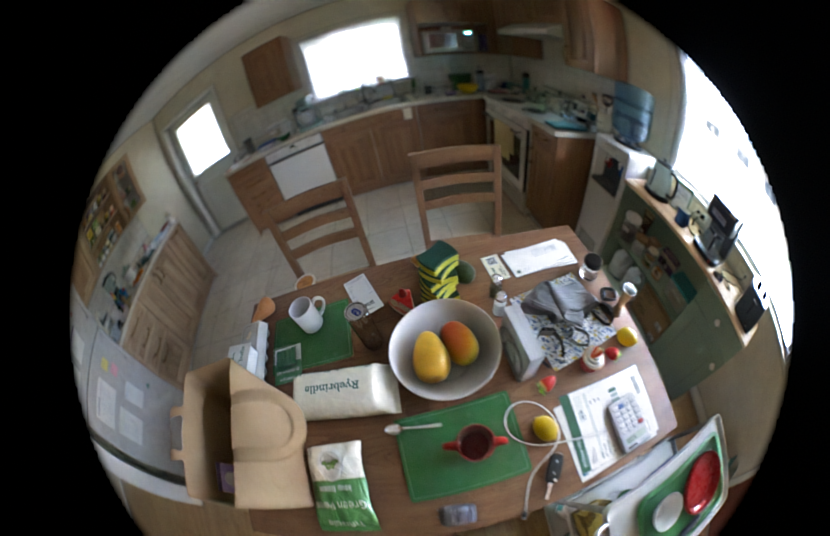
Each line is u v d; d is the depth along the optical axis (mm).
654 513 327
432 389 640
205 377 467
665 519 307
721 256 653
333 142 2010
